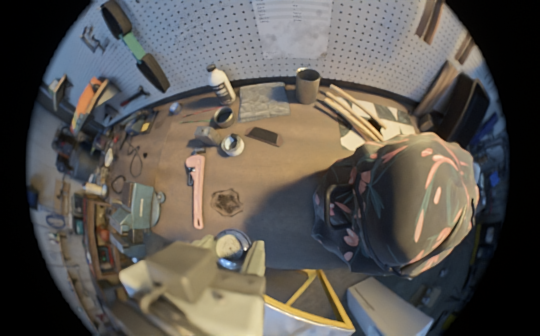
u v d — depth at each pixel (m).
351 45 0.261
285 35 0.275
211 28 0.247
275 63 0.383
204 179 0.422
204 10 0.179
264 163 0.410
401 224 0.093
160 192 0.420
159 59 0.311
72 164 0.439
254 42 0.306
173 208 0.410
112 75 0.267
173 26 0.200
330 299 0.462
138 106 0.544
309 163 0.391
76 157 0.490
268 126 0.443
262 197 0.383
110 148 0.631
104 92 0.282
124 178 0.494
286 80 0.480
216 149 0.447
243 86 0.518
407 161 0.105
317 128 0.419
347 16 0.170
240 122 0.461
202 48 0.310
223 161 0.430
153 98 0.510
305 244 0.330
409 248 0.083
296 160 0.399
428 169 0.087
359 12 0.143
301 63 0.370
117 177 0.505
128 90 0.402
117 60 0.214
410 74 0.246
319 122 0.424
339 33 0.232
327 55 0.319
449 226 0.058
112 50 0.156
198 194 0.392
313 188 0.370
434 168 0.084
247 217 0.372
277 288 0.785
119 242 0.228
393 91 0.365
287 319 0.266
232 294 0.055
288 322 0.261
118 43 0.147
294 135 0.422
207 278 0.058
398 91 0.348
